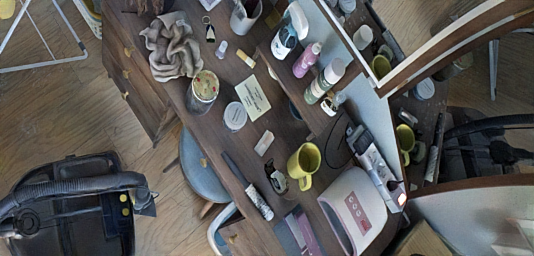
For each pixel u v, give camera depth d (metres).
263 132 1.271
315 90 1.158
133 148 2.029
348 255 1.120
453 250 1.106
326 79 1.091
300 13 1.115
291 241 1.152
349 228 1.076
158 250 1.867
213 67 1.344
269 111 1.293
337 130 1.266
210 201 1.696
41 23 2.245
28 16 2.259
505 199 0.902
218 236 1.856
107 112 2.088
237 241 1.443
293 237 1.146
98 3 2.197
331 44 1.262
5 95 2.117
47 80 2.143
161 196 1.952
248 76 1.333
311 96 1.189
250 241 1.321
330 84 1.091
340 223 1.155
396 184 1.126
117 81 1.887
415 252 1.085
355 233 1.071
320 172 1.223
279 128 1.274
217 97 1.311
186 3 1.418
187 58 1.312
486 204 0.947
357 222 1.079
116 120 2.074
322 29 1.273
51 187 1.060
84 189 1.083
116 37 1.588
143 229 1.901
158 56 1.329
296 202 1.195
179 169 1.993
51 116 2.082
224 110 1.290
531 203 0.863
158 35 1.372
